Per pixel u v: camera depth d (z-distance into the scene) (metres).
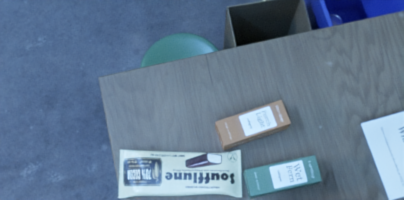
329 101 0.748
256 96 0.751
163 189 0.701
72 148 1.624
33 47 1.714
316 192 0.714
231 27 1.383
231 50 0.770
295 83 0.756
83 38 1.721
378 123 0.726
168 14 1.742
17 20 1.740
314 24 1.472
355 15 1.734
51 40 1.720
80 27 1.732
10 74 1.690
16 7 1.753
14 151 1.623
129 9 1.748
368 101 0.748
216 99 0.750
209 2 1.752
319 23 1.422
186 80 0.758
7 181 1.599
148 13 1.743
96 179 1.598
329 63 0.763
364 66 0.762
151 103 0.749
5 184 1.596
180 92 0.753
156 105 0.748
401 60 0.764
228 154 0.717
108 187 1.591
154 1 1.755
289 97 0.750
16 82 1.683
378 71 0.759
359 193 0.713
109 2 1.755
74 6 1.752
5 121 1.649
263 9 1.450
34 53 1.709
